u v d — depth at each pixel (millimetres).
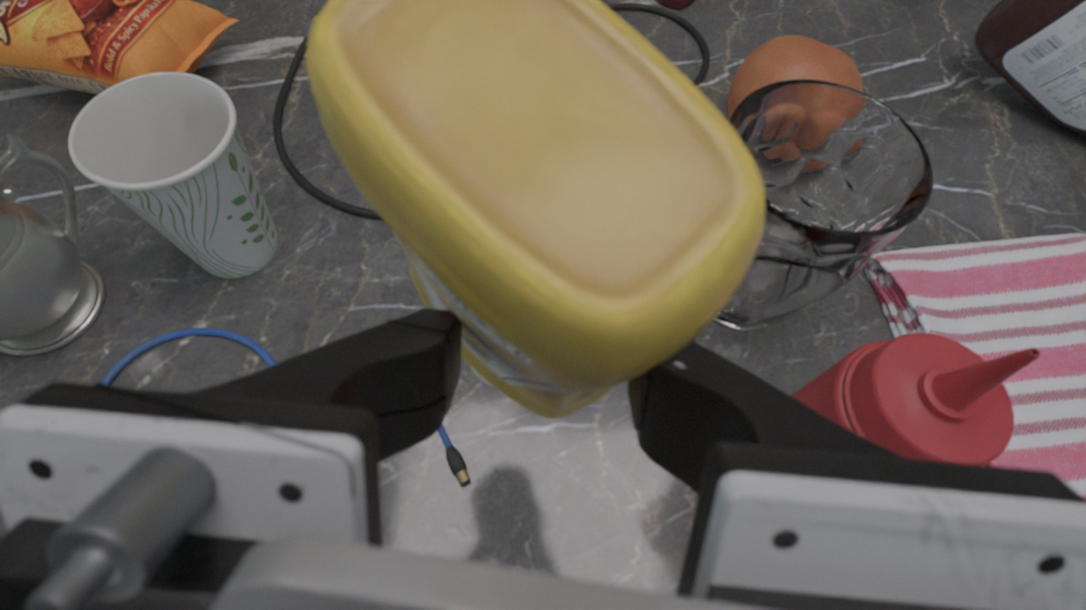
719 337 382
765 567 66
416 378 115
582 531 323
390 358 110
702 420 110
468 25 79
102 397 71
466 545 316
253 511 67
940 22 545
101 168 307
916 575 65
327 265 391
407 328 124
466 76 77
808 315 393
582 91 77
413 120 75
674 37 516
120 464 65
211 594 62
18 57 403
